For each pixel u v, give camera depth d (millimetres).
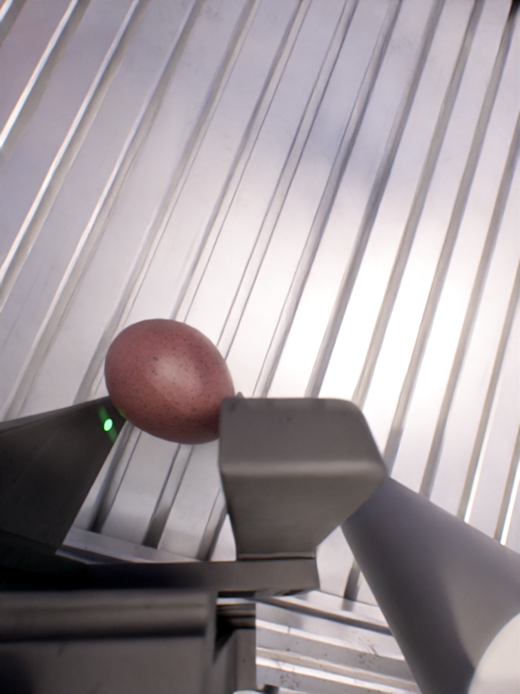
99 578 54
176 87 172
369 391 177
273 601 147
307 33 189
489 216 200
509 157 215
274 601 147
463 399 186
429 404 182
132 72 169
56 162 159
